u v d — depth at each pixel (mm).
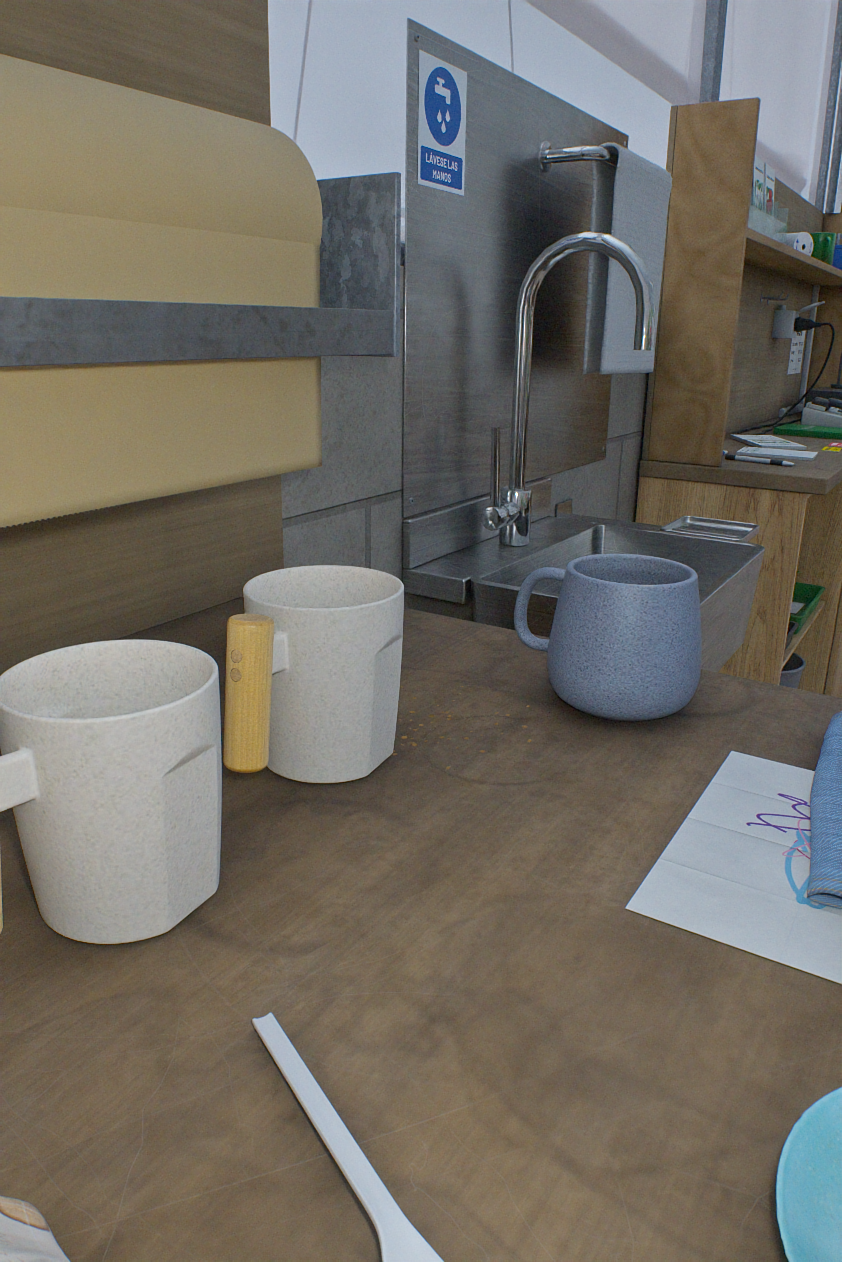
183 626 720
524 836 427
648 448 1695
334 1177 251
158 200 445
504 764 498
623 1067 291
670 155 1535
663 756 510
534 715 562
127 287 442
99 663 386
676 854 412
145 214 441
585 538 1281
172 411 482
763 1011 316
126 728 313
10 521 412
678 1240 233
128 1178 249
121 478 461
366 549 991
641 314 1013
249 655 411
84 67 574
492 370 1154
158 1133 264
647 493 1713
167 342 432
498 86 1041
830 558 2282
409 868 400
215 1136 264
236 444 528
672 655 525
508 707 574
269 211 511
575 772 490
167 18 620
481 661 653
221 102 675
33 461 416
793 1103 277
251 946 348
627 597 517
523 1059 294
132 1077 284
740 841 423
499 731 539
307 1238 233
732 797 463
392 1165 255
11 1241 199
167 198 449
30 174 384
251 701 416
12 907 368
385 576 499
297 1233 235
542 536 1235
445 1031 306
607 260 1268
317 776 469
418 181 941
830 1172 240
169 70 630
